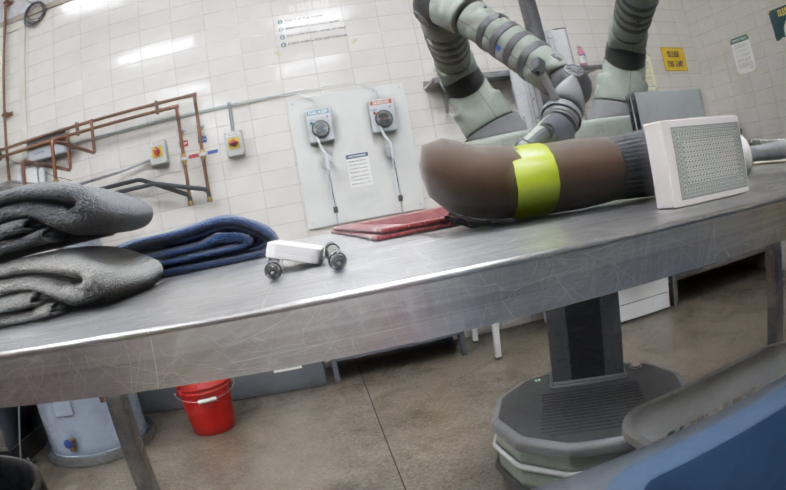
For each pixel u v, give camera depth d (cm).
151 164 296.7
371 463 188.3
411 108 325.1
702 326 250.5
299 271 36.3
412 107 325.1
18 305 31.7
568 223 35.7
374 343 24.2
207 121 307.6
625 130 121.6
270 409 265.0
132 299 37.4
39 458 215.1
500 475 161.5
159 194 305.9
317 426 233.4
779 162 70.1
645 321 286.5
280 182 316.3
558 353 160.6
